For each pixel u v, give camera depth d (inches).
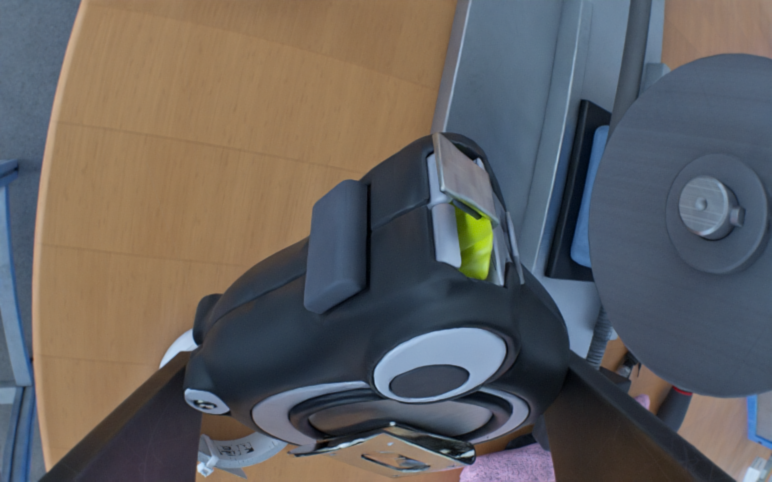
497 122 8.58
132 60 5.66
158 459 2.78
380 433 2.83
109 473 2.11
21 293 32.54
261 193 7.10
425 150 2.21
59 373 5.92
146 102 5.92
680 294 6.30
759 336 5.12
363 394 2.51
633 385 14.76
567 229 9.13
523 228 9.39
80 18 5.12
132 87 5.76
